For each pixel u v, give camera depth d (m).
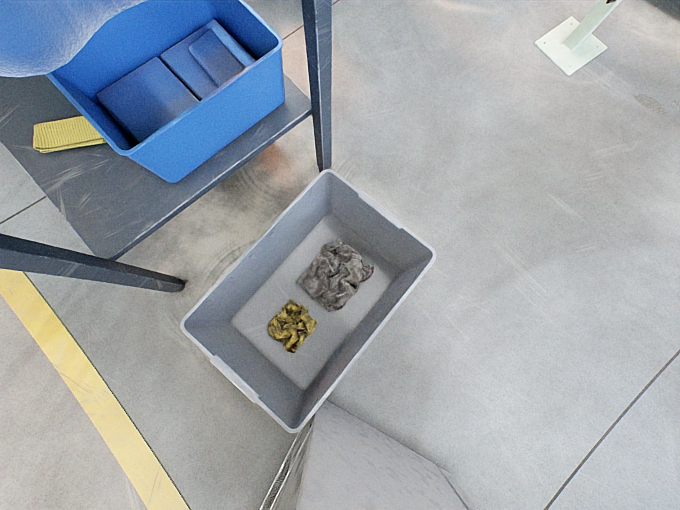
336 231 1.046
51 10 0.087
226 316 0.925
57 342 0.951
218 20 0.774
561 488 0.894
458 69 1.215
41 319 0.965
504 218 1.076
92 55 0.661
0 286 0.986
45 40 0.087
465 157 1.127
